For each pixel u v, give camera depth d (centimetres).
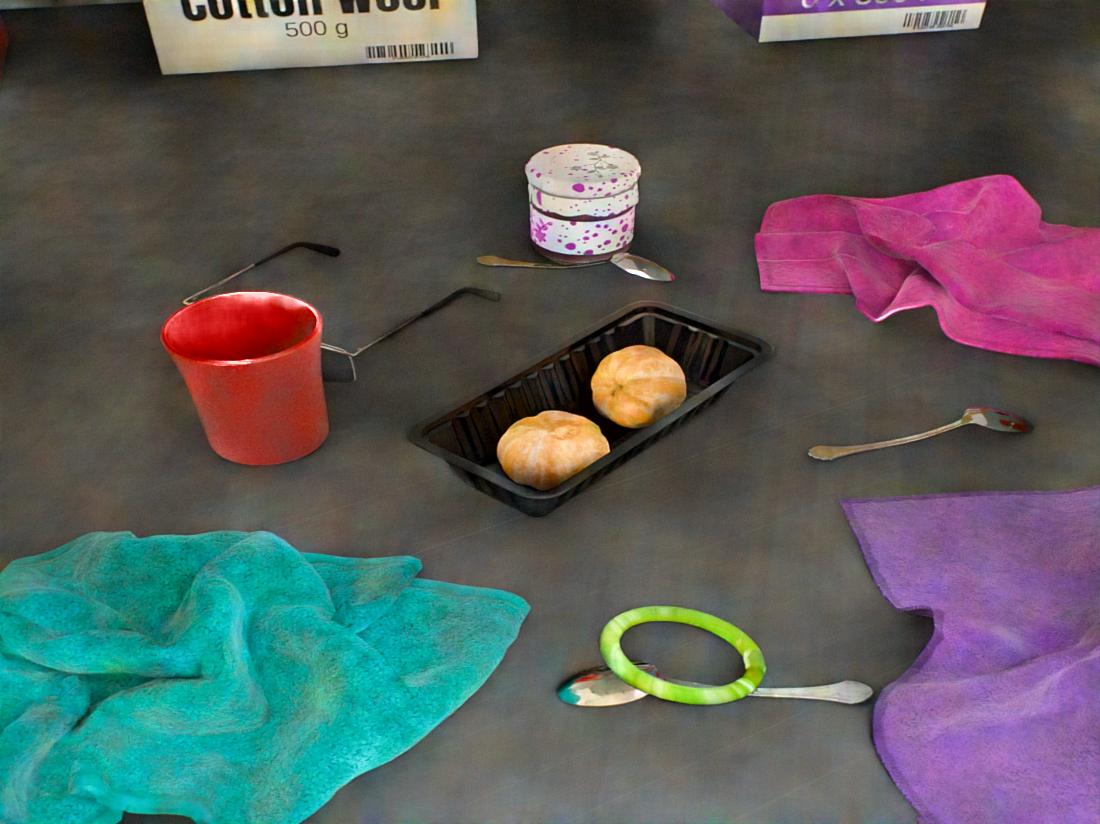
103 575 60.5
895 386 77.8
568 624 60.9
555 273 89.5
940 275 84.5
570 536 66.2
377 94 117.6
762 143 108.4
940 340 82.2
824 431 73.9
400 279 88.7
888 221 89.2
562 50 127.6
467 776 53.5
